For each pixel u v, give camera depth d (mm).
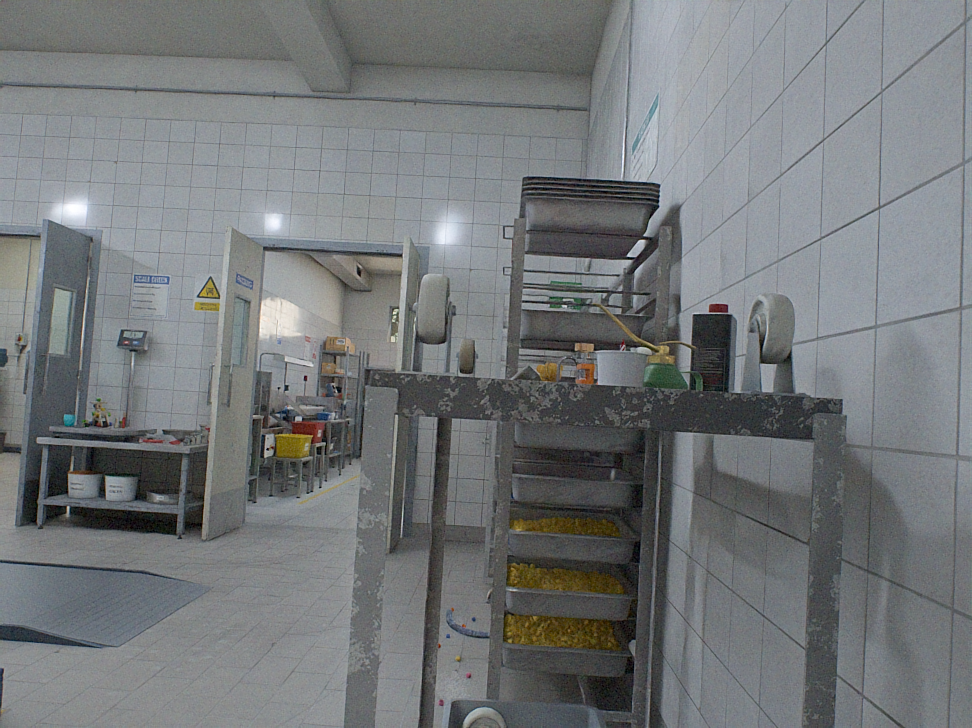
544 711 1707
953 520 848
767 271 1522
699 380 1201
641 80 3261
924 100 959
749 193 1667
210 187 5665
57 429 4948
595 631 2642
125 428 5226
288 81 5699
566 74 5649
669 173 2554
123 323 5621
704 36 2161
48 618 2971
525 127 5634
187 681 2536
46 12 5135
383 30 5149
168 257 5641
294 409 8282
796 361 1342
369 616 939
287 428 7817
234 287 5101
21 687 2388
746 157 1703
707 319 1223
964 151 868
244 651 2869
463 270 5581
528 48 5287
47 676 2493
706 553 1841
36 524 5088
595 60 5407
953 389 863
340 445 10231
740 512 1604
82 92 5735
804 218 1342
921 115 965
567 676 2814
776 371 1049
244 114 5693
